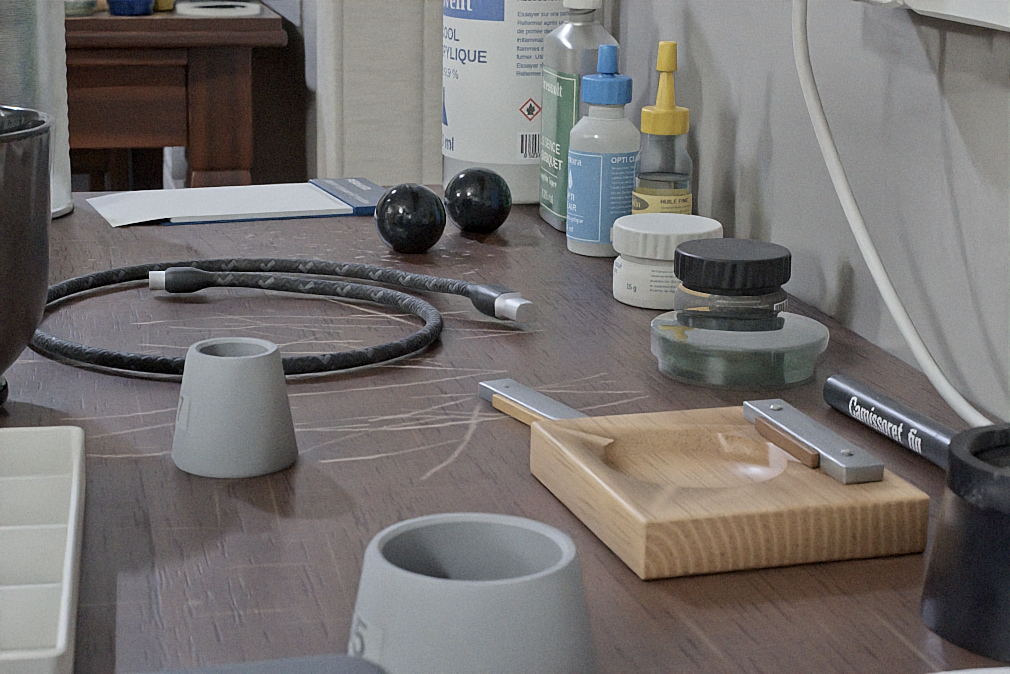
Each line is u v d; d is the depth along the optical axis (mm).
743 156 868
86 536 510
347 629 453
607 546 510
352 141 1977
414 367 681
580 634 405
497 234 916
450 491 551
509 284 812
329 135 1983
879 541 504
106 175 4721
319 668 343
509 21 967
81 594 471
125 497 541
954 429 620
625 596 476
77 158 3278
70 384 651
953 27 666
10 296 592
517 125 980
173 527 518
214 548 503
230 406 556
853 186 753
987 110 645
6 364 608
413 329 734
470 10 973
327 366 667
